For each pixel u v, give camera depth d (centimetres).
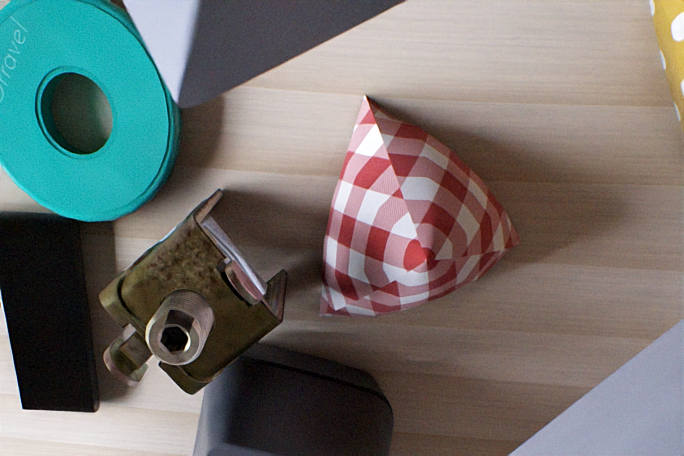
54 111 19.2
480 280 20.6
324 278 19.5
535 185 19.2
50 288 20.9
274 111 18.8
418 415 22.9
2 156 19.0
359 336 21.7
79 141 19.5
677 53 16.6
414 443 23.5
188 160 19.5
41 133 18.7
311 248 20.5
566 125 18.5
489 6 17.4
